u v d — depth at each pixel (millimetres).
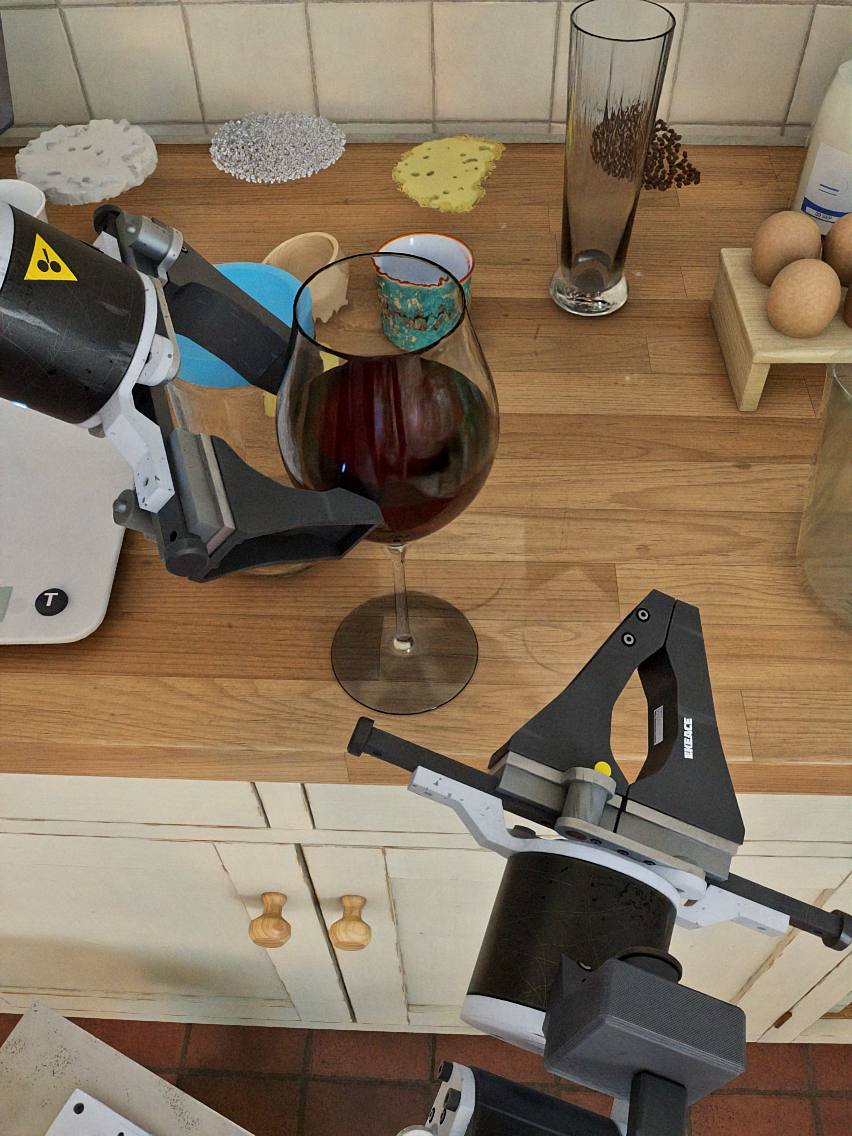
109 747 505
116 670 531
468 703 514
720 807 322
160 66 828
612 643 340
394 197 815
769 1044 1237
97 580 547
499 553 576
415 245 687
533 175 833
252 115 781
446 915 829
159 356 304
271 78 834
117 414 304
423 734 503
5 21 801
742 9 773
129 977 1027
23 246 278
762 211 793
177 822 676
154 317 310
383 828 669
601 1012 215
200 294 384
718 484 607
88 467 602
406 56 815
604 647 339
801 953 854
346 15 790
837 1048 1231
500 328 705
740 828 320
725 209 796
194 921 869
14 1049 815
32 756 516
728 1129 1178
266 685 523
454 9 784
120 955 965
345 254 766
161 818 672
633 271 745
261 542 342
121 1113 784
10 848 730
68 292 288
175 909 846
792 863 694
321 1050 1245
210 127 871
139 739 504
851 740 496
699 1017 220
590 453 625
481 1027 302
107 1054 812
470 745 499
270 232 787
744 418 643
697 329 700
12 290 276
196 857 727
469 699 515
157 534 301
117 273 305
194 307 388
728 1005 224
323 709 513
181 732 507
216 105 854
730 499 599
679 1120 216
